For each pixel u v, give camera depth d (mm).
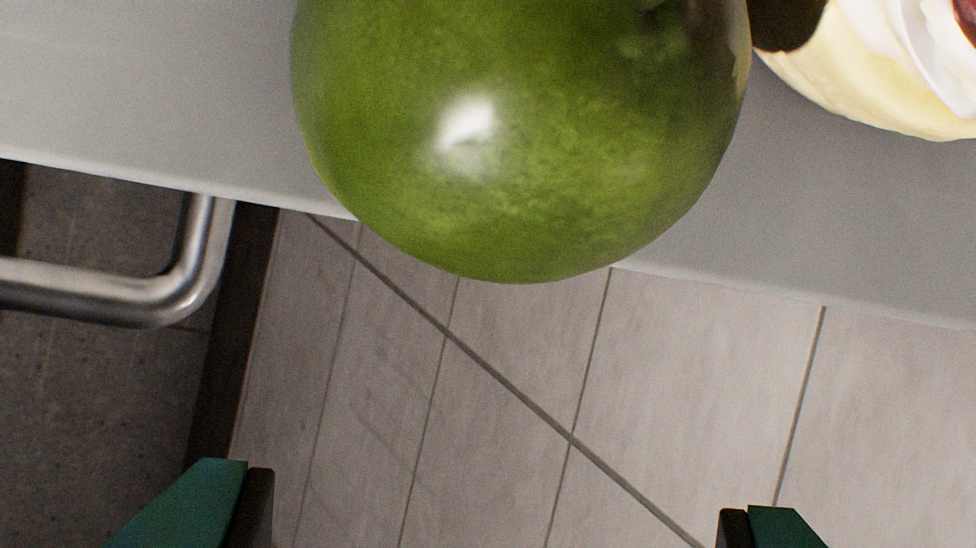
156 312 499
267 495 157
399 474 912
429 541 863
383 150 332
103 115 377
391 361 947
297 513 1048
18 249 1241
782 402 605
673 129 330
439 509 858
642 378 697
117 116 377
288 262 1140
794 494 590
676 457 664
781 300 616
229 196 387
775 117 412
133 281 500
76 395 1268
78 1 371
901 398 546
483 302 848
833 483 571
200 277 500
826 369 585
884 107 379
